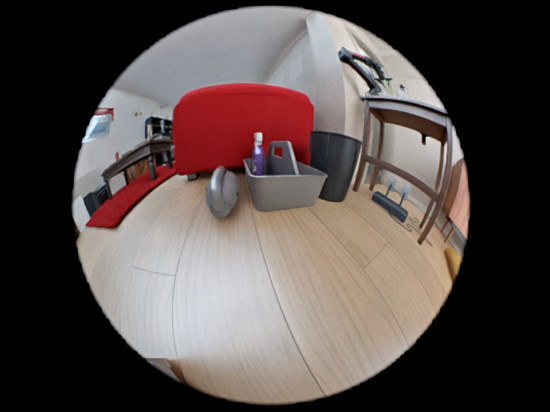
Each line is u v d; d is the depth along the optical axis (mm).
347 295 122
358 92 300
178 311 77
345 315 89
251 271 179
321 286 149
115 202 255
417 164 375
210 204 256
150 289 79
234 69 1134
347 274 161
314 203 385
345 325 72
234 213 332
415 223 257
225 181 299
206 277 153
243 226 285
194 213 317
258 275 173
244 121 499
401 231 234
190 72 664
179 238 219
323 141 328
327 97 448
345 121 418
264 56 758
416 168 407
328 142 311
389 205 358
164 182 636
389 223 288
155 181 594
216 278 156
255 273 176
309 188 335
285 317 107
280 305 126
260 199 313
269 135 581
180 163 495
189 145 466
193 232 246
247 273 175
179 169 510
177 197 411
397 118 198
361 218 325
